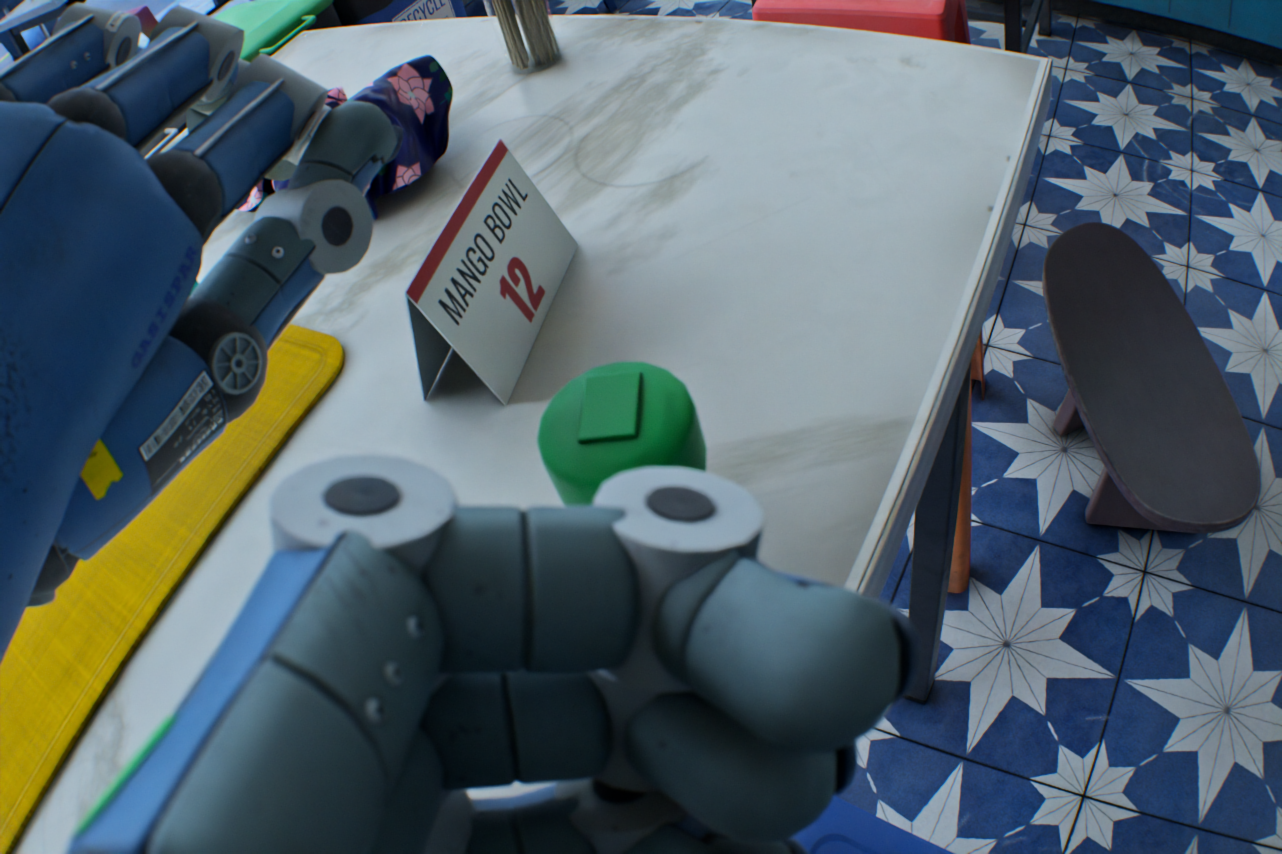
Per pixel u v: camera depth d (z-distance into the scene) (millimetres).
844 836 475
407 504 117
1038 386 1189
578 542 118
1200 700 859
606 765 145
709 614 114
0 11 3480
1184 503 808
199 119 304
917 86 411
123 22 233
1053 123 1563
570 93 474
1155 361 957
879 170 373
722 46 474
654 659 124
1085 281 1040
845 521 270
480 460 318
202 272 453
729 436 300
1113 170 1443
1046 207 1414
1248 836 741
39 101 201
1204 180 1382
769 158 394
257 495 333
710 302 342
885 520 267
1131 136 1497
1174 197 1369
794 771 124
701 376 319
